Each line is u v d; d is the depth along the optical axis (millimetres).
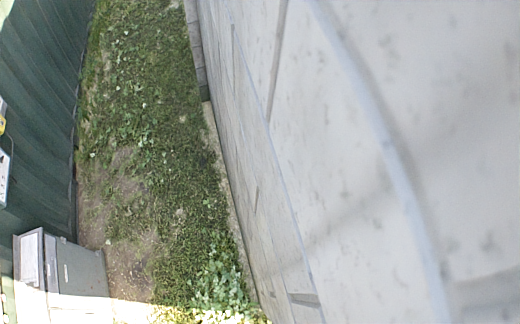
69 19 2104
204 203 2143
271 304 906
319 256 256
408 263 113
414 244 107
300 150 248
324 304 269
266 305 1146
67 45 2097
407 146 101
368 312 166
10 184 1065
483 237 64
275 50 256
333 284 229
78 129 2295
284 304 569
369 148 133
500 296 58
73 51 2230
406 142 102
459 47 61
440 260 95
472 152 66
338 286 217
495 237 58
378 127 125
